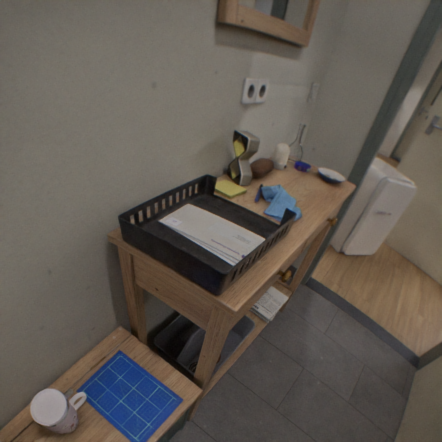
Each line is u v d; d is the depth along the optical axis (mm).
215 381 1048
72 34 214
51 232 444
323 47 540
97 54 255
